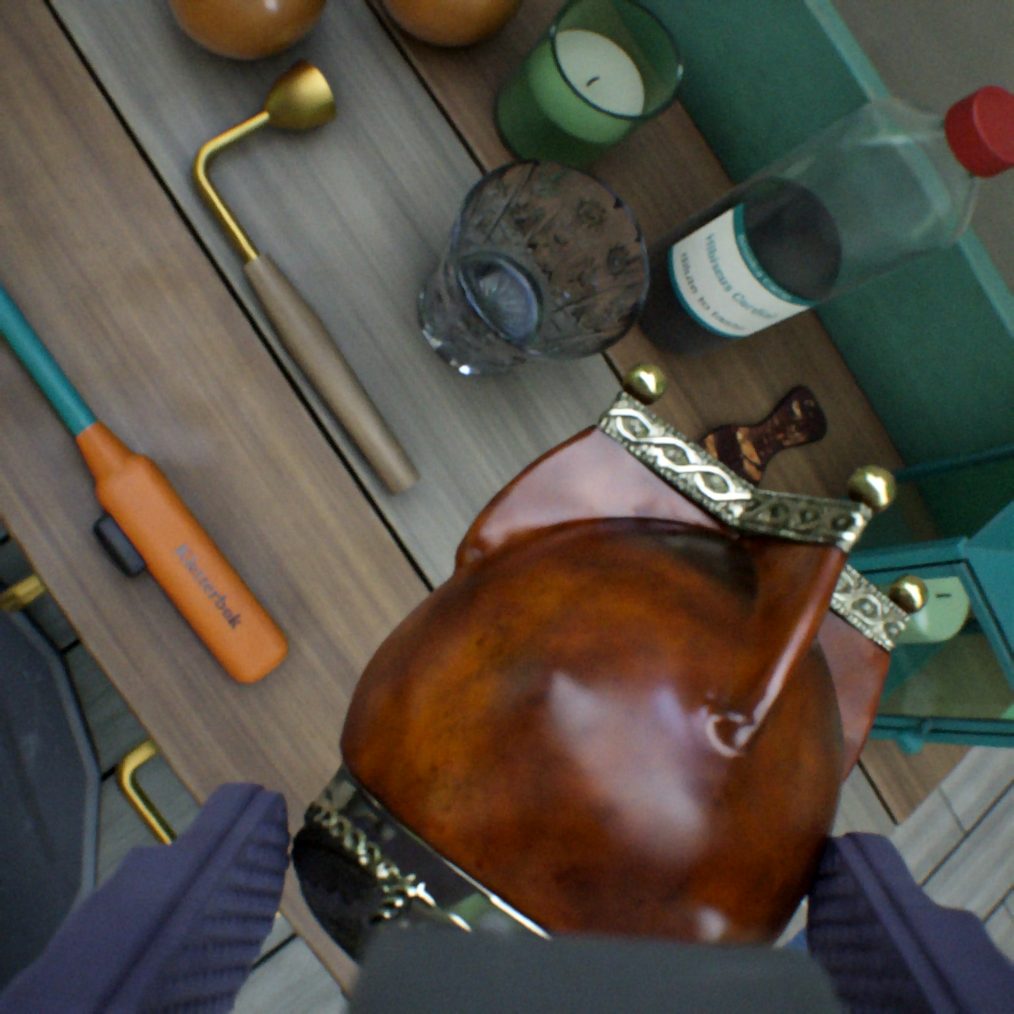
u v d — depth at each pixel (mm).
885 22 804
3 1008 110
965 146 408
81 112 526
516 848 164
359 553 553
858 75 540
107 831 1279
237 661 501
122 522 492
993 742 518
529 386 596
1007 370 573
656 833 162
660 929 164
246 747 521
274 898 185
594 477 204
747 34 579
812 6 536
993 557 470
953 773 1740
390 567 557
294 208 561
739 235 518
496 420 587
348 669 544
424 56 597
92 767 1053
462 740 170
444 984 68
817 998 69
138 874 147
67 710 1051
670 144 648
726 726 167
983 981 132
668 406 625
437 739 173
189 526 500
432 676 179
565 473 203
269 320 550
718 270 541
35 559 496
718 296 552
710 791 165
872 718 216
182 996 133
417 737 175
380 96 585
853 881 167
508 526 201
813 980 71
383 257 575
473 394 584
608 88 578
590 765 164
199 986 138
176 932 134
